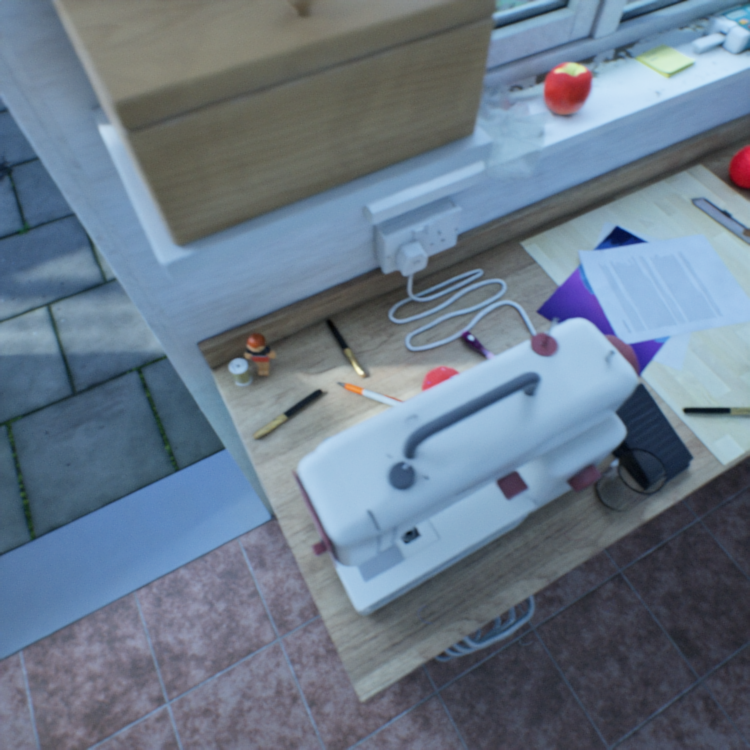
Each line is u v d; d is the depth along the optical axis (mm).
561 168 1009
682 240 1077
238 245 451
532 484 689
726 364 931
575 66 889
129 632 1530
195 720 1424
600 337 616
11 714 1430
